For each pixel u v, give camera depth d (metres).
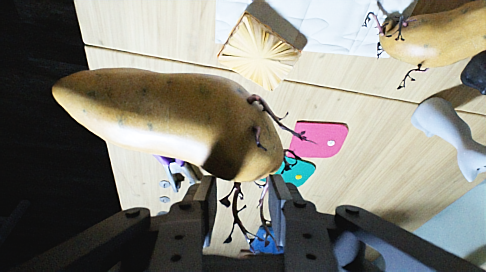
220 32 0.263
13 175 1.719
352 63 0.292
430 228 0.550
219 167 0.124
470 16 0.211
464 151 0.276
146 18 0.253
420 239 0.075
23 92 1.280
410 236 0.077
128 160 0.395
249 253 0.624
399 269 0.071
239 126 0.116
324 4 0.247
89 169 1.695
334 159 0.405
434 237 0.539
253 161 0.125
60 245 0.074
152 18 0.253
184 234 0.070
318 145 0.377
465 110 0.344
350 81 0.308
